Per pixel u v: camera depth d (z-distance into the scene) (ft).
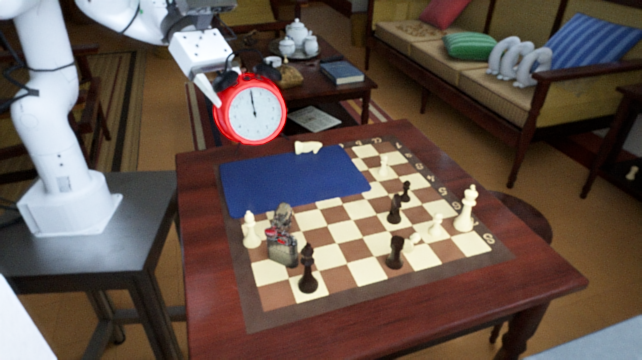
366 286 2.062
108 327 4.034
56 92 2.395
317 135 3.388
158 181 3.160
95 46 7.010
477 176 7.106
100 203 2.686
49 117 2.302
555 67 7.030
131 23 2.190
